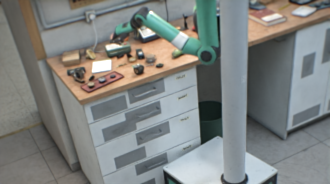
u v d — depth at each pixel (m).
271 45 2.806
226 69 1.879
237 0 1.672
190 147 2.629
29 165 3.179
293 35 2.585
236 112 2.006
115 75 2.207
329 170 2.775
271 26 2.530
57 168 3.112
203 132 2.877
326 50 2.765
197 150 2.596
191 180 2.382
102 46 2.568
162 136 2.469
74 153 2.975
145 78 2.183
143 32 2.519
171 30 2.016
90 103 2.121
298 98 2.884
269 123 3.175
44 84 2.610
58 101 2.705
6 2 2.719
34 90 3.253
